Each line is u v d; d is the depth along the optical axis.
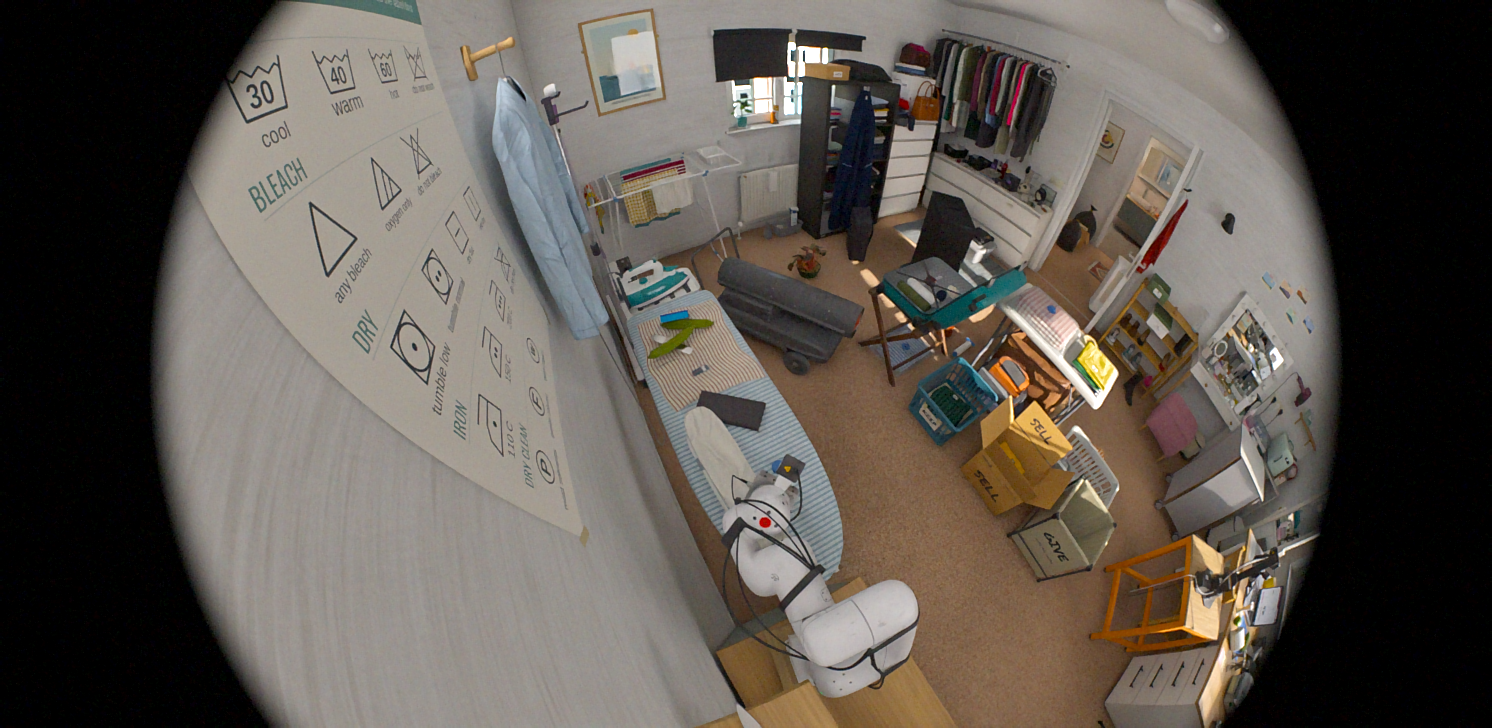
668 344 1.108
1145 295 1.696
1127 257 3.283
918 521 1.557
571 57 1.450
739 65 1.949
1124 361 1.937
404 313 0.189
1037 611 1.134
